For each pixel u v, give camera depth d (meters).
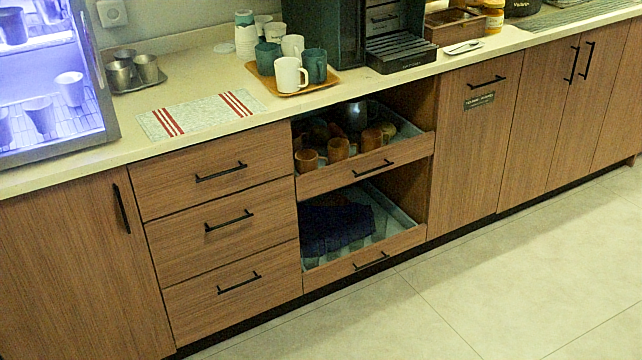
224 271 1.815
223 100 1.641
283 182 1.756
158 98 1.679
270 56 1.728
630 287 2.189
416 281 2.260
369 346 2.003
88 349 1.697
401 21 1.900
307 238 2.263
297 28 1.931
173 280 1.730
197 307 1.833
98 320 1.663
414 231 2.205
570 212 2.586
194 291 1.793
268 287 1.952
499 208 2.420
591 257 2.335
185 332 1.861
